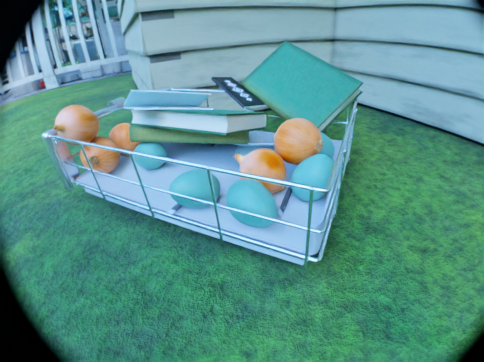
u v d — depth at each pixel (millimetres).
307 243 256
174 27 651
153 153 445
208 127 371
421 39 642
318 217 335
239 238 308
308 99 479
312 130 355
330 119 474
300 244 295
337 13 881
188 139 452
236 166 472
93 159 423
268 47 823
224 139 462
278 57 544
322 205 357
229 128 364
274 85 519
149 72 687
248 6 729
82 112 396
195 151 541
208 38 707
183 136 449
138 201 382
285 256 309
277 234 312
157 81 691
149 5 590
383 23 732
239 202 298
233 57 777
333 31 914
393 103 797
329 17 884
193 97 455
